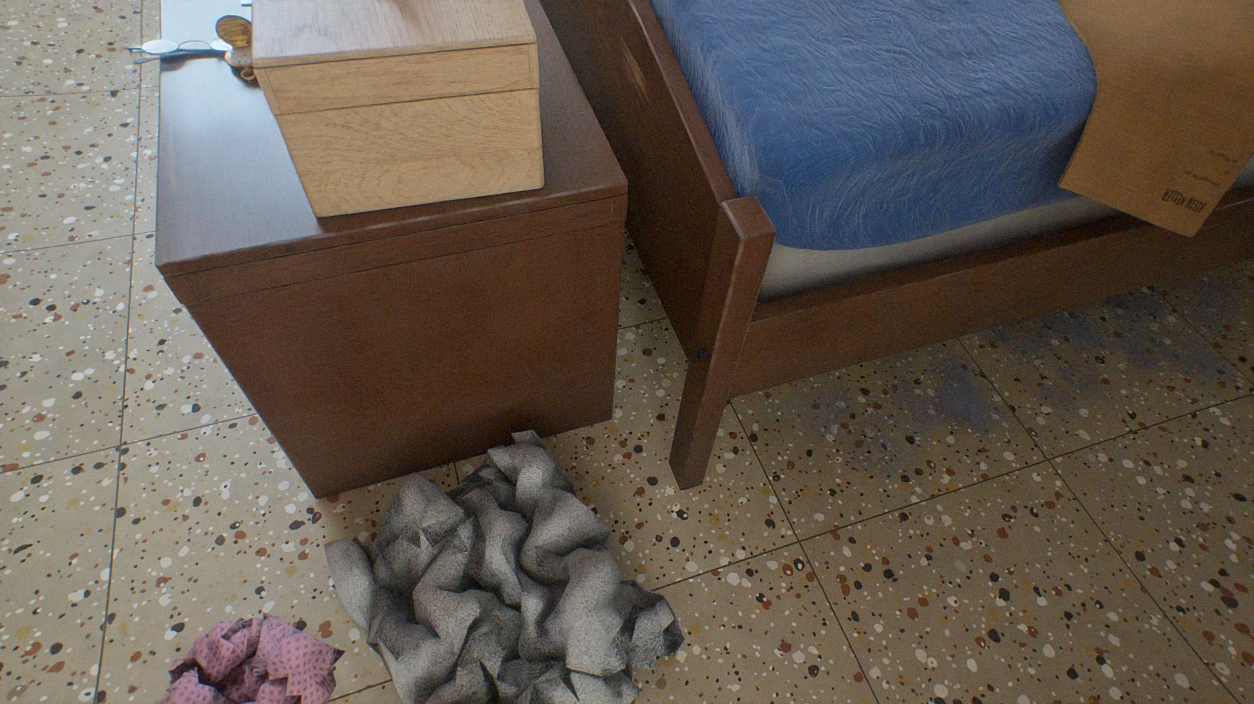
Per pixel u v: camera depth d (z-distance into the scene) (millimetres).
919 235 726
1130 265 907
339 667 827
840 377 1115
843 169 620
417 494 851
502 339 811
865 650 878
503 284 742
